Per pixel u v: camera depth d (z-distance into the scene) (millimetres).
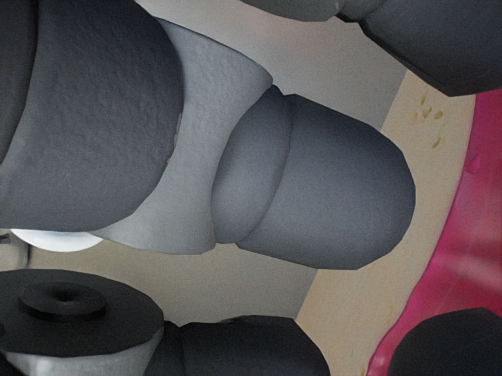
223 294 209
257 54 178
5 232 438
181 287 234
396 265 89
